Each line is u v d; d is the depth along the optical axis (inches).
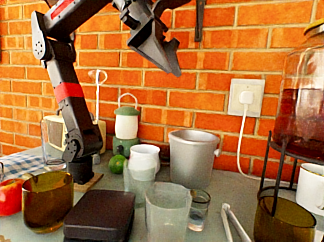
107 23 27.13
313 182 15.94
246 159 23.40
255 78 22.00
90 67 29.08
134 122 23.43
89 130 18.87
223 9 22.18
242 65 22.27
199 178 18.40
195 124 24.87
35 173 19.71
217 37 22.74
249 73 22.24
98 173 20.01
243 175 22.33
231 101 22.67
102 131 25.76
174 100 25.39
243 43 21.94
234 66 22.55
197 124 24.79
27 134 35.10
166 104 25.92
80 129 16.39
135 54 26.34
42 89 32.70
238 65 22.40
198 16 20.94
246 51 22.01
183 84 24.73
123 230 10.38
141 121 27.45
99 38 27.82
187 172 18.29
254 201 17.26
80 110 17.40
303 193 16.72
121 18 9.92
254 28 21.42
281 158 14.28
